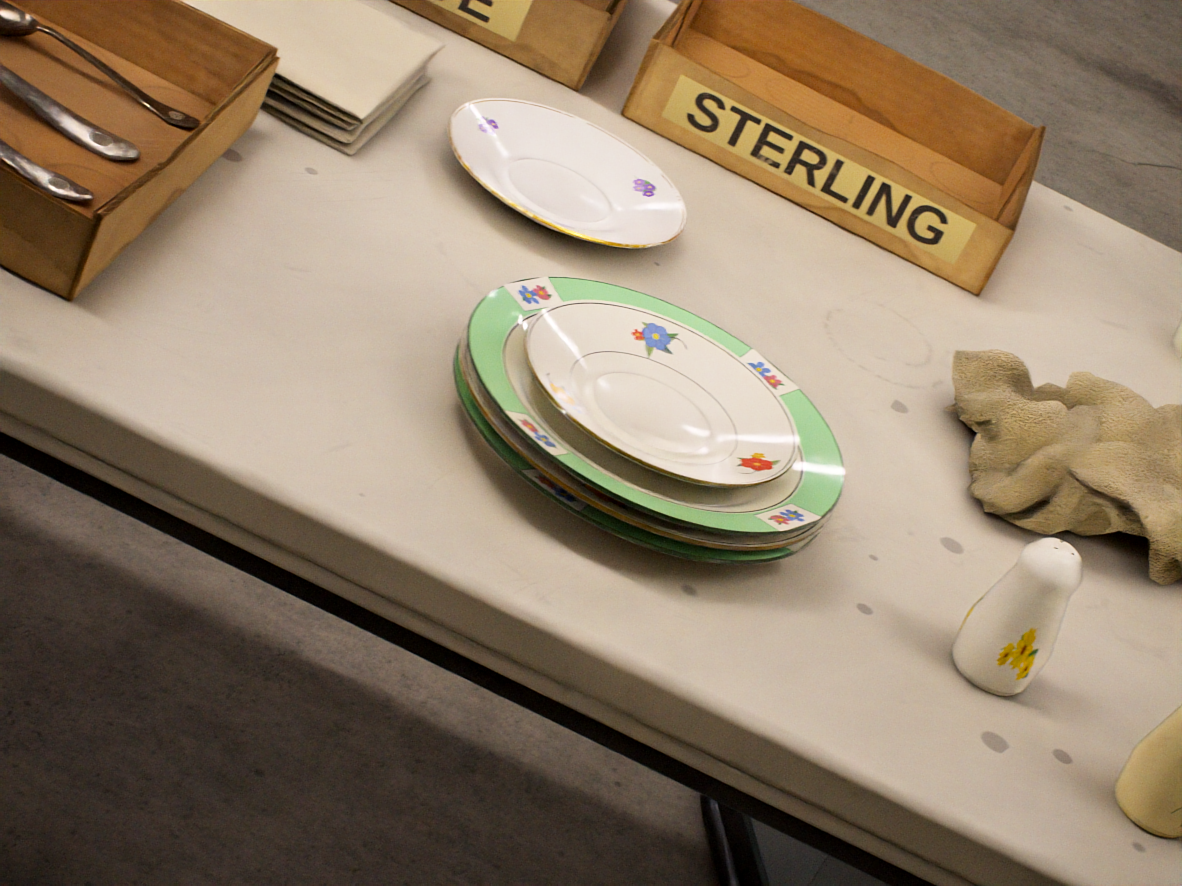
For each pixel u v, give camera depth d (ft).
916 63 5.892
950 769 4.051
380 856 7.146
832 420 4.791
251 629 7.700
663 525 4.099
